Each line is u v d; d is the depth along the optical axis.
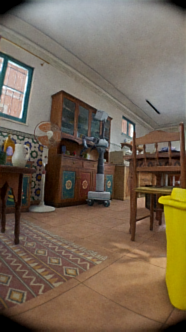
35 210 2.080
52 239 1.190
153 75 3.485
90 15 2.092
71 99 2.902
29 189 2.071
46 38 2.524
